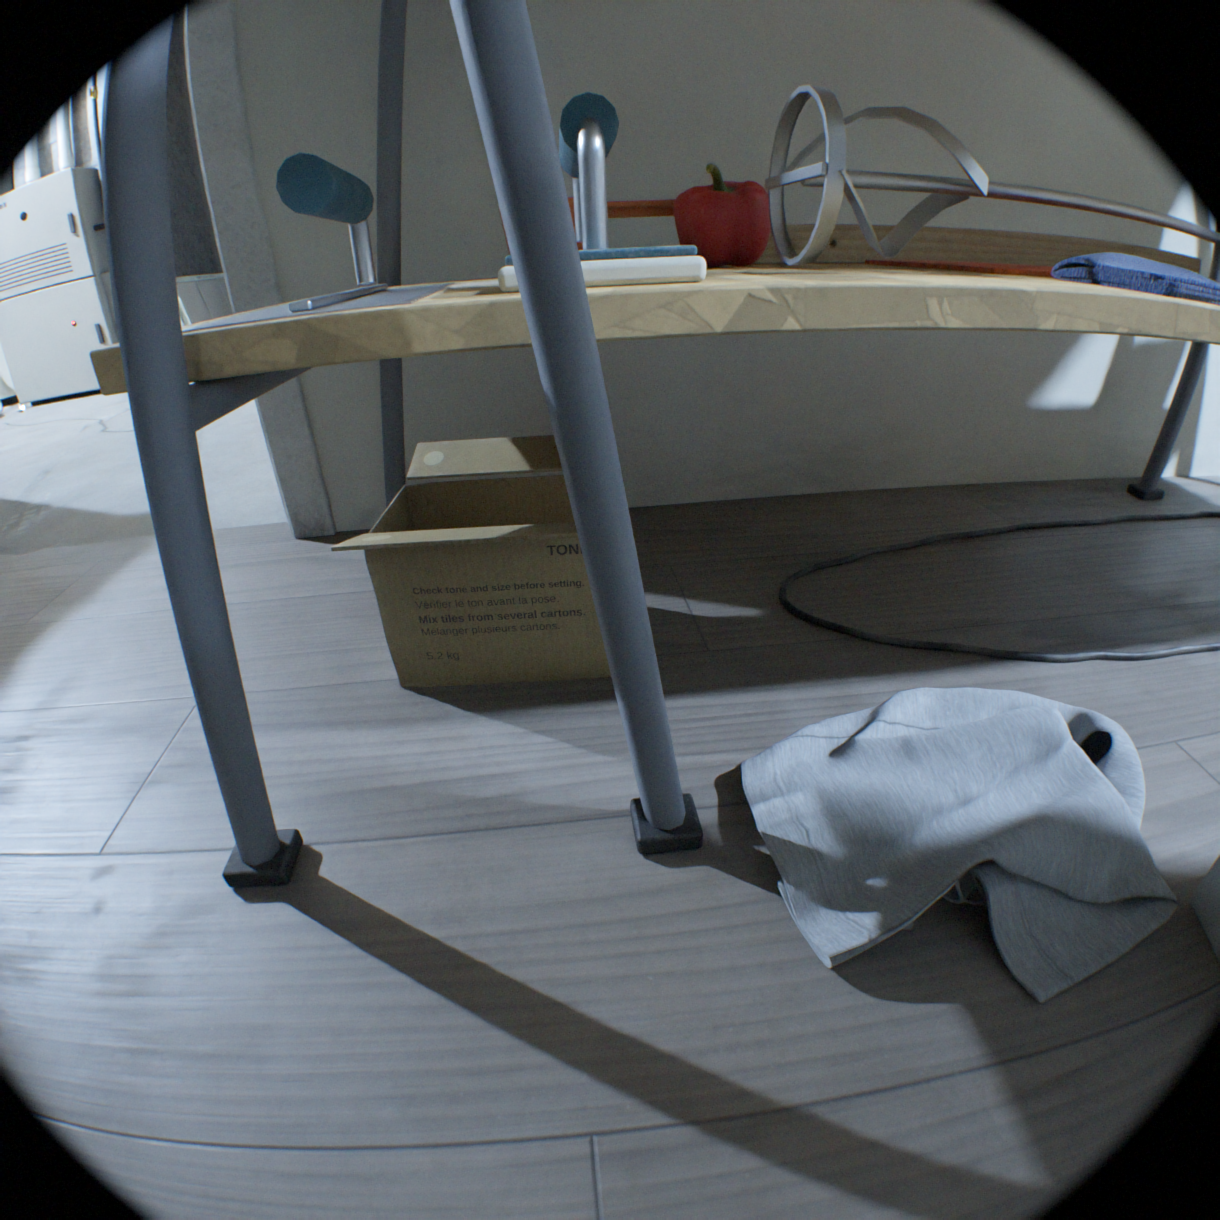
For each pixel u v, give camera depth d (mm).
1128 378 842
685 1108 261
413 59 607
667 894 358
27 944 330
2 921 343
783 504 868
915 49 626
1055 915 312
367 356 273
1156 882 309
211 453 1328
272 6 558
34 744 496
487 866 381
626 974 318
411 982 318
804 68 637
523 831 403
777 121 665
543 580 492
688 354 792
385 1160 245
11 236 2091
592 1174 240
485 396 798
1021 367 827
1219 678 485
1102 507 820
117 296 216
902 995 296
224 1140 248
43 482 1270
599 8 596
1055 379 838
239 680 316
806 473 884
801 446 864
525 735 482
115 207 199
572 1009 303
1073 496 857
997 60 629
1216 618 565
